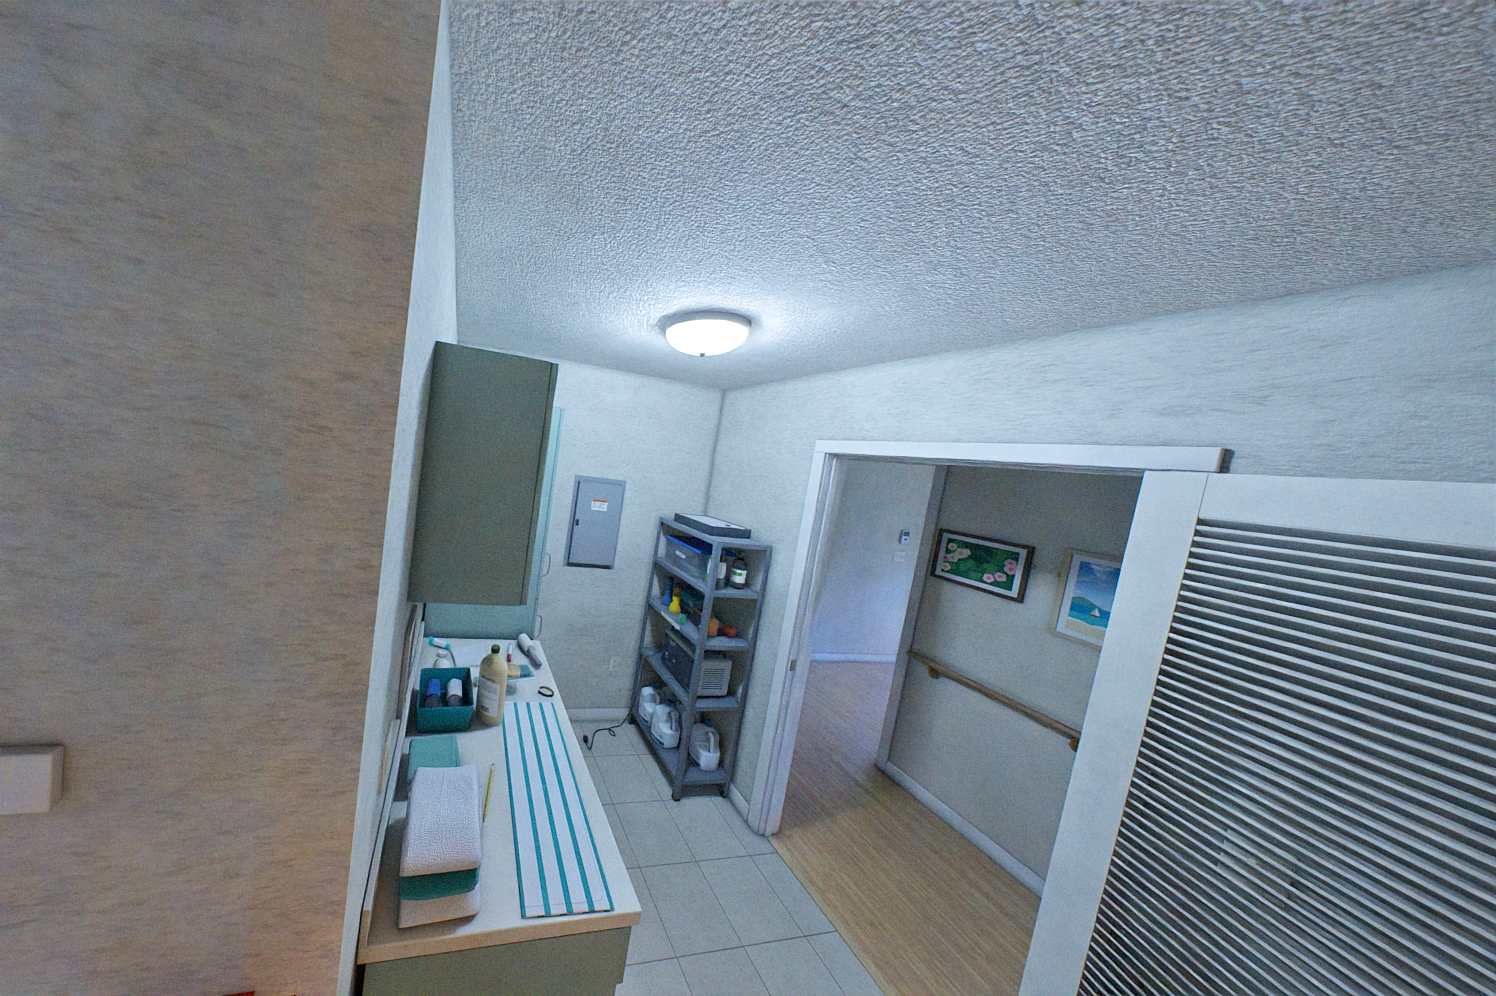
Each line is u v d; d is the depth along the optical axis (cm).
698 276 110.3
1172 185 60.6
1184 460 92.5
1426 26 38.8
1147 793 93.0
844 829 206.8
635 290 125.2
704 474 264.6
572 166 74.0
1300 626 73.3
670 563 247.5
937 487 242.1
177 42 39.4
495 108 63.3
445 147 62.9
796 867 182.8
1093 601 179.7
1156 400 98.0
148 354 41.4
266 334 43.4
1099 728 97.2
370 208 44.3
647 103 58.7
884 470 392.1
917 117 55.3
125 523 42.4
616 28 49.0
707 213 82.4
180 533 43.5
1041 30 43.3
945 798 222.8
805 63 50.1
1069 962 96.7
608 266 111.6
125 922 46.2
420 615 165.2
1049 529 195.9
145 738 44.8
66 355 40.0
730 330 135.0
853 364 170.9
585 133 65.9
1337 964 65.2
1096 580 179.6
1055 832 183.2
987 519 218.9
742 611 223.9
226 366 42.9
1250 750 82.0
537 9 48.0
